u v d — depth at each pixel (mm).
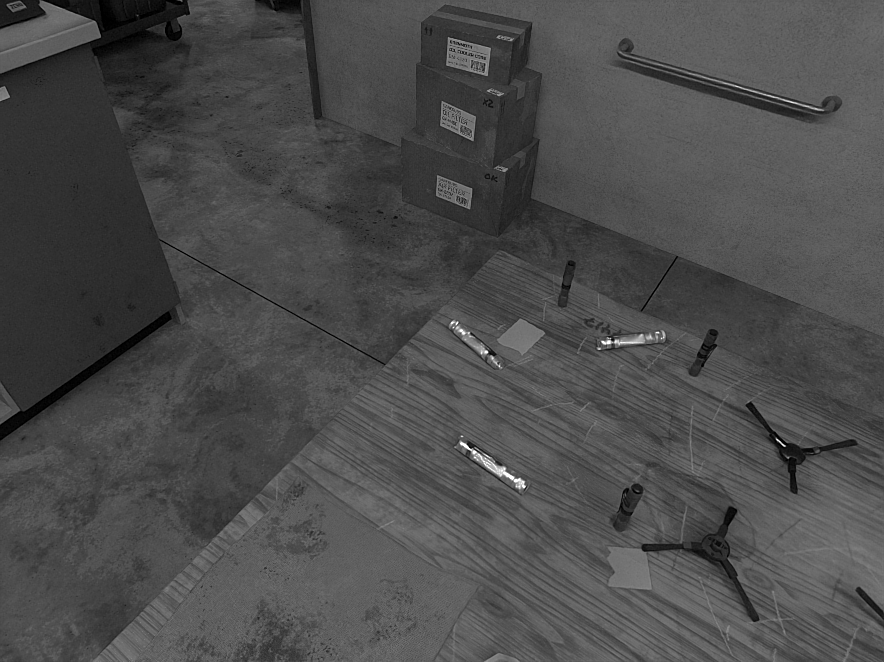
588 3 2160
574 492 775
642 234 2571
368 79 2904
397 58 2744
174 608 664
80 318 1804
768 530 750
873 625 678
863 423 864
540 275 1053
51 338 1753
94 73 1544
